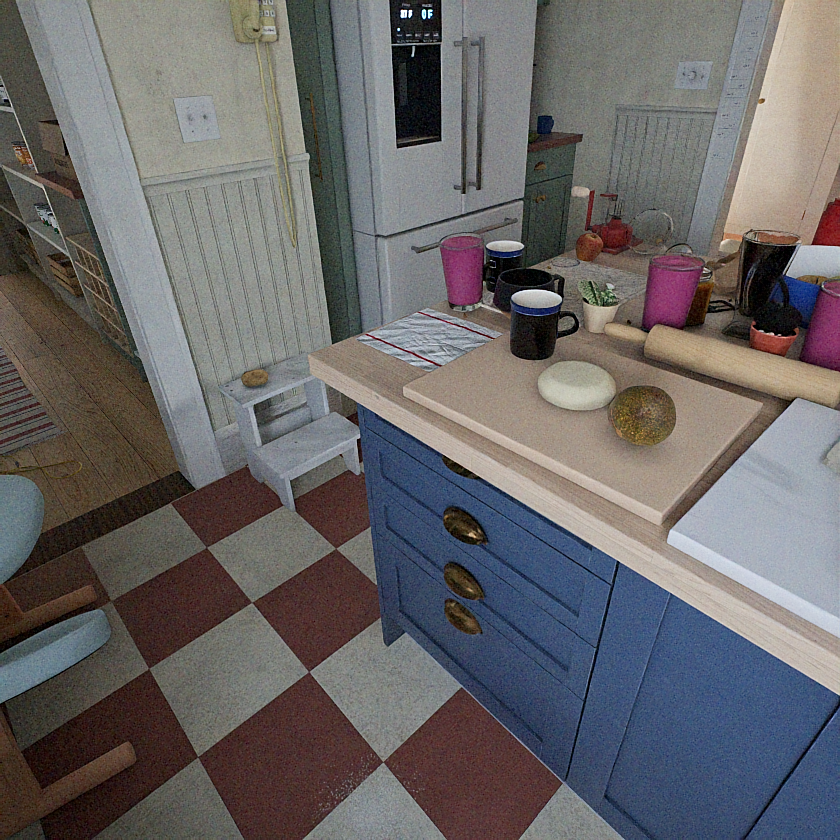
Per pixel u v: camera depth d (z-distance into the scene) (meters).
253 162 1.755
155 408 2.579
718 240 2.932
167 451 2.292
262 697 1.400
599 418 0.734
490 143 2.469
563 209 3.374
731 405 0.750
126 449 2.314
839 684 0.470
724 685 0.692
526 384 0.814
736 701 0.688
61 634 1.081
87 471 2.198
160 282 1.704
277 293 2.013
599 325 0.978
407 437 1.000
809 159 4.004
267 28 1.605
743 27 2.422
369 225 2.322
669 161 2.876
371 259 2.406
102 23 1.386
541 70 3.193
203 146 1.655
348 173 2.288
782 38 3.841
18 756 1.145
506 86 2.402
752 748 0.699
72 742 1.324
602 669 0.848
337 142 2.182
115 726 1.352
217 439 2.065
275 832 1.156
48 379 2.850
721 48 2.526
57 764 1.283
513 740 1.294
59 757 1.296
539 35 3.120
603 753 0.938
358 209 2.334
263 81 1.631
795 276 1.054
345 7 1.936
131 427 2.451
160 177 1.592
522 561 0.903
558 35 3.043
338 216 2.316
